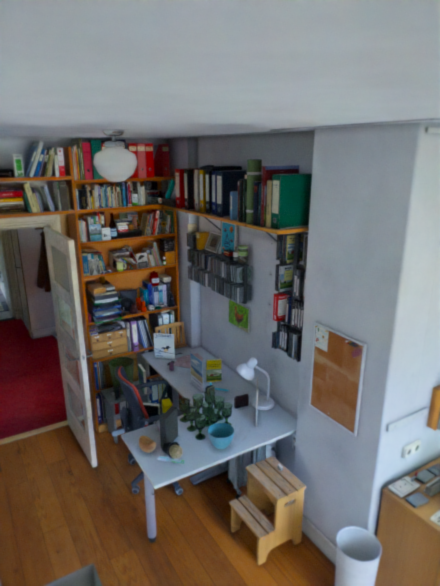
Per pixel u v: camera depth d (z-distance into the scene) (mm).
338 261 2550
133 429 3515
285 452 3607
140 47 544
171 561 3032
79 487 3706
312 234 2698
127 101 1127
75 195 3734
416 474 2626
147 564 3011
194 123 2019
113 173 2542
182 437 3148
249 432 3201
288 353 3129
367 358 2479
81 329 3533
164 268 4655
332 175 2484
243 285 3586
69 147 3612
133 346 4388
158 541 3191
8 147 3648
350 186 2387
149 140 4234
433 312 2429
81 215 4076
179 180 3615
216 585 2863
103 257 4286
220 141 3693
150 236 4182
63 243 3437
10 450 4169
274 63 647
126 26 453
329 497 2962
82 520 3373
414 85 871
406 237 2147
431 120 1762
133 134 3275
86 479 3796
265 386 3704
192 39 506
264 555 3004
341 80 805
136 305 4417
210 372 3878
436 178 2139
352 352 2550
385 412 2446
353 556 2741
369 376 2487
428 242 2240
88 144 3692
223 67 676
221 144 3688
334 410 2766
